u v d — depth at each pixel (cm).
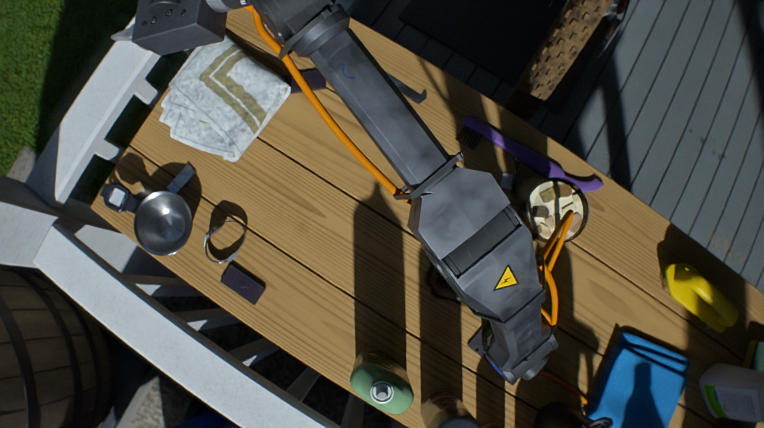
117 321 82.9
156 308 83.6
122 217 90.0
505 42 182.7
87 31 184.5
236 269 88.4
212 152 89.5
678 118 181.3
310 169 91.4
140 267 132.6
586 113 180.9
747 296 89.0
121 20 184.9
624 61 183.6
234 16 94.7
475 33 182.9
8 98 181.2
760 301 88.8
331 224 90.2
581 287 89.1
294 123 92.2
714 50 185.1
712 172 178.9
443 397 80.8
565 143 179.5
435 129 92.2
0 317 90.1
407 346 87.8
